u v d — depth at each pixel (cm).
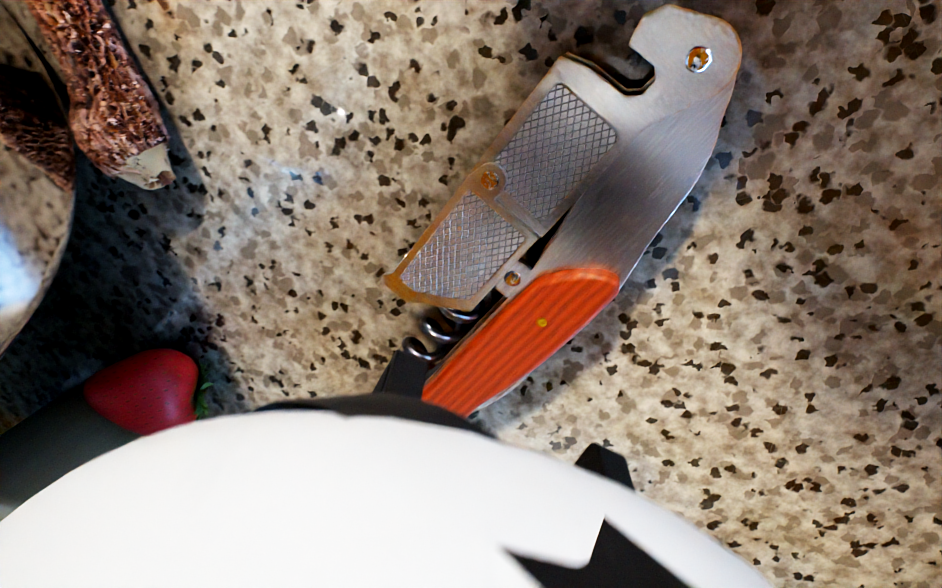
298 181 13.2
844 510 13.1
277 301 14.9
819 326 11.5
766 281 11.3
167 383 14.9
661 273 11.8
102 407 14.7
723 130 10.4
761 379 12.3
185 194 14.2
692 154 9.7
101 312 16.8
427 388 13.1
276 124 12.7
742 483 13.5
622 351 12.9
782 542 14.0
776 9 9.4
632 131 9.6
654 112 9.4
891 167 9.9
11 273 10.1
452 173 12.1
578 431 14.1
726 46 8.8
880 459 12.4
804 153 10.2
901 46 9.2
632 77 10.4
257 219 13.9
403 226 12.9
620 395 13.4
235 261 14.7
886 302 10.9
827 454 12.6
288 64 12.0
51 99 12.6
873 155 9.9
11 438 16.7
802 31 9.4
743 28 9.6
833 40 9.4
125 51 12.4
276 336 15.4
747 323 11.8
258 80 12.3
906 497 12.6
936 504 12.5
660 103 9.3
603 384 13.4
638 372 13.0
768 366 12.1
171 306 16.0
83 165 14.6
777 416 12.6
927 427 11.8
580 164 10.1
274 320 15.2
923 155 9.7
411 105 11.7
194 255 14.9
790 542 13.9
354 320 14.5
